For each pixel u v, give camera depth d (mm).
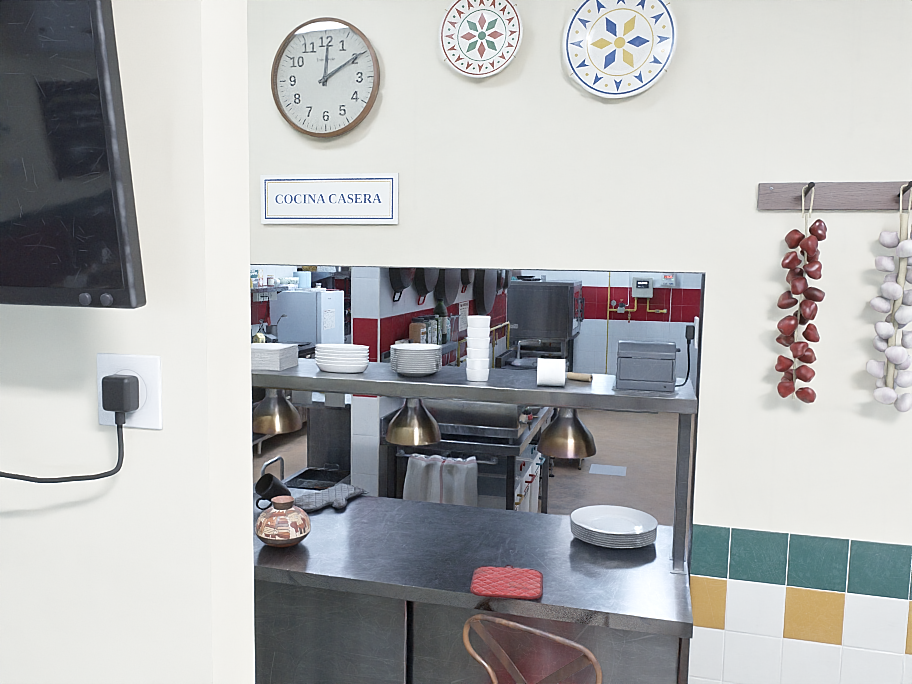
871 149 1933
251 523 944
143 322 851
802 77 1957
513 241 2192
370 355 3839
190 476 855
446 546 2337
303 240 2361
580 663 1811
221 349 862
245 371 915
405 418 2349
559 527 2519
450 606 2048
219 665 886
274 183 2354
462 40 2160
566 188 2139
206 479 850
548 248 2168
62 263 755
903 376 1866
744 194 2020
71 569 911
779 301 1954
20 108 725
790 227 1999
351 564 2188
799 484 2056
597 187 2116
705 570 2140
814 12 1936
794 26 1951
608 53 2062
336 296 8311
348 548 2308
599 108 2094
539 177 2155
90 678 919
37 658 937
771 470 2071
